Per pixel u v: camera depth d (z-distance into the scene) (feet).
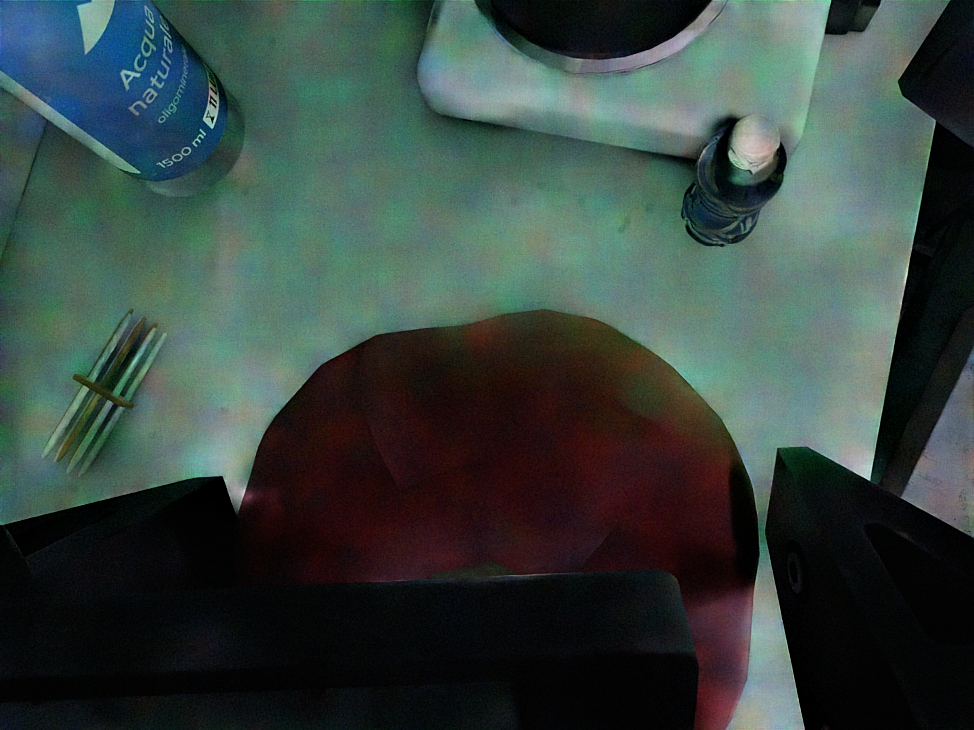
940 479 3.261
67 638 0.182
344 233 1.699
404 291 1.663
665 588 0.180
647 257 1.614
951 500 3.243
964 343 3.446
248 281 1.707
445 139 1.707
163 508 0.311
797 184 1.603
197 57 1.563
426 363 0.356
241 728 0.168
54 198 1.792
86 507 0.320
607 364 0.341
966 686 0.243
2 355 1.745
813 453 0.349
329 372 0.385
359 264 1.684
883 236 1.567
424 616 0.179
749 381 1.552
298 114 1.756
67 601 0.191
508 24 1.482
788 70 1.432
